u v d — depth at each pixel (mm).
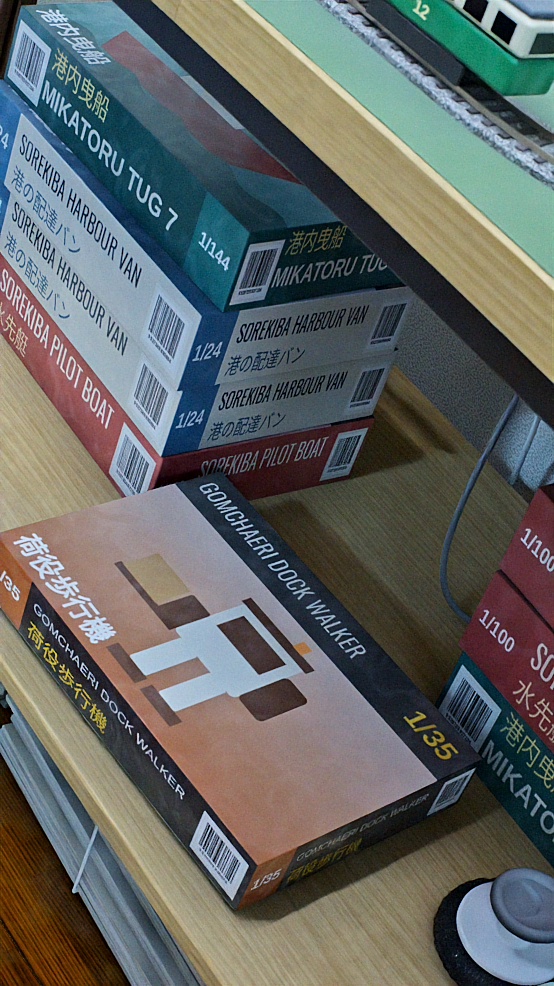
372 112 668
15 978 1135
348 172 678
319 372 1249
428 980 1014
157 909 1012
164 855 1028
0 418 1294
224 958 983
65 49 1216
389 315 1244
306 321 1192
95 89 1195
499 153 675
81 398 1288
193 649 1090
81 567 1116
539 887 1026
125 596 1108
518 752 1121
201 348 1146
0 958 1144
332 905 1037
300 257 1142
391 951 1023
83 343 1266
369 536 1321
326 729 1072
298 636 1129
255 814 1001
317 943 1011
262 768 1031
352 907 1040
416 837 1100
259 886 997
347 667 1120
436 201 642
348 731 1076
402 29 710
